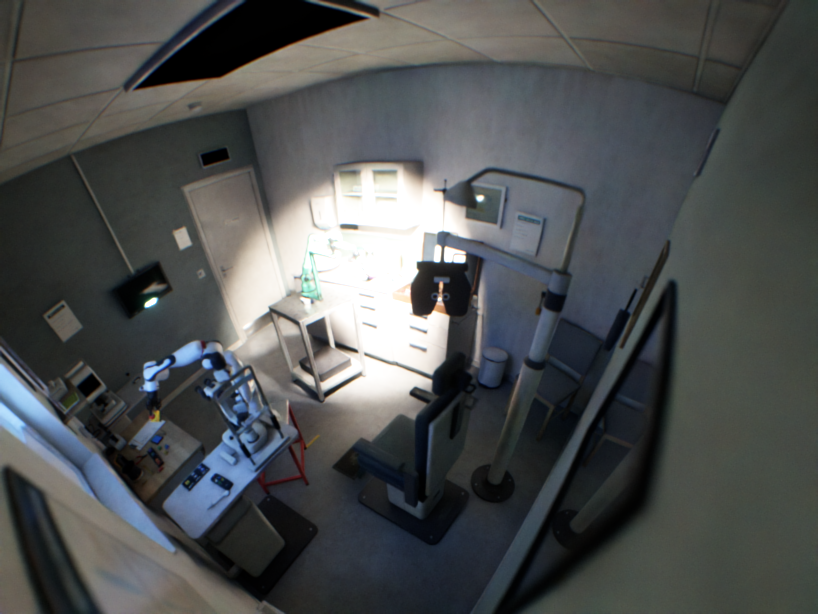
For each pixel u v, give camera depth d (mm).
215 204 2055
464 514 2461
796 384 73
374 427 2837
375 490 2521
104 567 421
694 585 107
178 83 567
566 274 1038
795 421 71
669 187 992
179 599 653
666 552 145
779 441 79
